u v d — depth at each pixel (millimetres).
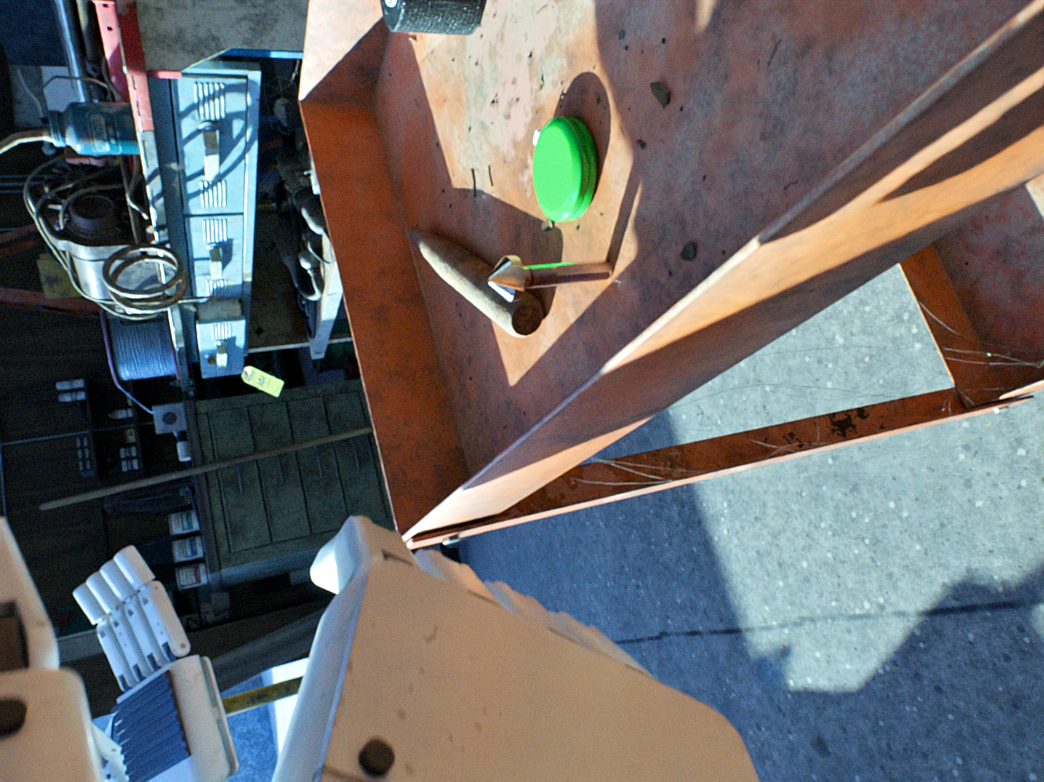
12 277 6354
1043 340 771
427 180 567
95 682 3116
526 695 113
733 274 184
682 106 287
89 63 1583
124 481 6080
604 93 334
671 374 268
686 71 282
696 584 1618
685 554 1639
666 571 1718
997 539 987
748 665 1496
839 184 150
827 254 189
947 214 185
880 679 1198
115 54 1470
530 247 424
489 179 462
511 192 436
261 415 3227
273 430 3222
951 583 1058
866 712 1234
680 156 293
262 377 2217
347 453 3295
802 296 219
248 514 3064
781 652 1401
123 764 506
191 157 1444
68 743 82
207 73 1264
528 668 119
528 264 429
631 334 342
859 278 217
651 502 1734
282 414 3260
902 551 1124
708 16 268
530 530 2410
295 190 1893
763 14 244
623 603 1923
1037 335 776
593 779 106
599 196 350
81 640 3438
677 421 1596
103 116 1280
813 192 154
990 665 1022
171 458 6264
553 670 122
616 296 349
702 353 251
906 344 1068
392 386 576
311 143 630
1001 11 178
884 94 209
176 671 493
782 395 1304
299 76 1914
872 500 1161
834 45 221
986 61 120
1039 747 977
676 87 289
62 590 5667
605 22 326
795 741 1402
